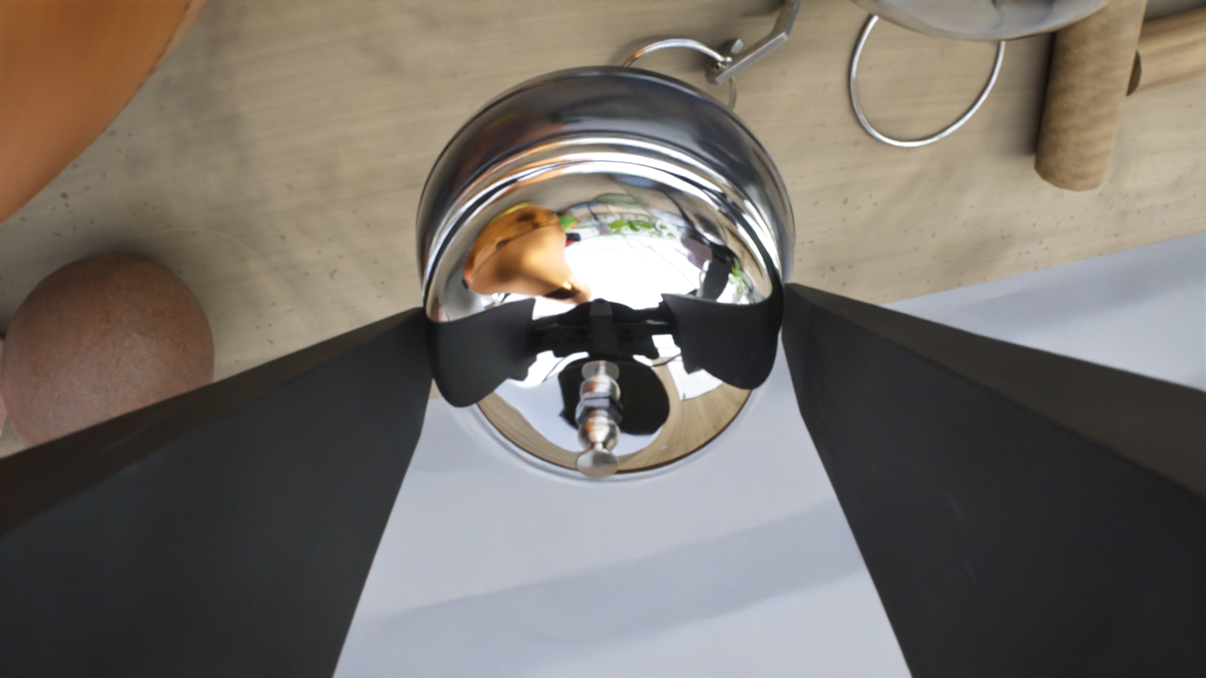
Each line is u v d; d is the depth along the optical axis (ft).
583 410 0.281
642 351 0.269
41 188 0.191
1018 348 0.200
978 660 0.182
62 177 0.514
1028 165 0.828
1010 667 0.165
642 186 0.276
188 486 0.171
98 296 0.469
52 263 0.560
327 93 0.551
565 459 0.305
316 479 0.237
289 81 0.533
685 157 0.299
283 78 0.530
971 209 0.852
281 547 0.214
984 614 0.178
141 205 0.557
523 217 0.269
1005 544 0.166
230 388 0.216
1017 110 0.763
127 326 0.475
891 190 0.794
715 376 0.282
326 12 0.507
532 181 0.284
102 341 0.461
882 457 0.238
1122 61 0.632
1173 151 0.893
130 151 0.523
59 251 0.555
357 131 0.581
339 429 0.253
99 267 0.487
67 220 0.540
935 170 0.792
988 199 0.849
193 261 0.610
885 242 0.848
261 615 0.200
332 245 0.647
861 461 0.256
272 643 0.204
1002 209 0.869
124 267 0.498
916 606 0.221
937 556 0.204
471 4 0.538
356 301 0.696
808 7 0.616
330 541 0.244
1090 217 0.935
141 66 0.199
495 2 0.542
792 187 0.753
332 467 0.248
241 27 0.492
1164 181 0.933
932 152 0.772
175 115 0.518
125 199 0.548
